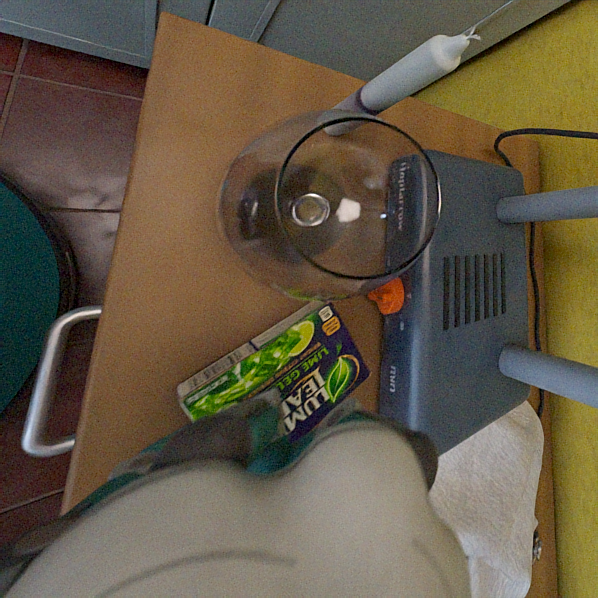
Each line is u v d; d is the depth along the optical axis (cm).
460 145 39.4
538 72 56.0
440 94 75.6
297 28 55.3
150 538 5.7
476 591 30.7
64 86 63.6
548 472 43.1
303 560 6.2
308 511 6.8
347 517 6.8
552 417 46.2
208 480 6.7
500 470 33.3
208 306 20.8
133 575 5.2
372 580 6.2
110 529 5.7
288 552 6.2
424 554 7.1
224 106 22.8
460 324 27.7
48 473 56.5
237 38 23.9
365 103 22.3
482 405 28.3
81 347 60.8
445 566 7.4
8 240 44.1
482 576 31.7
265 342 21.1
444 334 26.4
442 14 52.7
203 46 22.4
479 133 42.2
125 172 67.9
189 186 20.9
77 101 64.5
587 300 44.8
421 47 17.6
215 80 22.6
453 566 7.8
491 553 27.9
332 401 22.8
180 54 21.5
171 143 20.5
